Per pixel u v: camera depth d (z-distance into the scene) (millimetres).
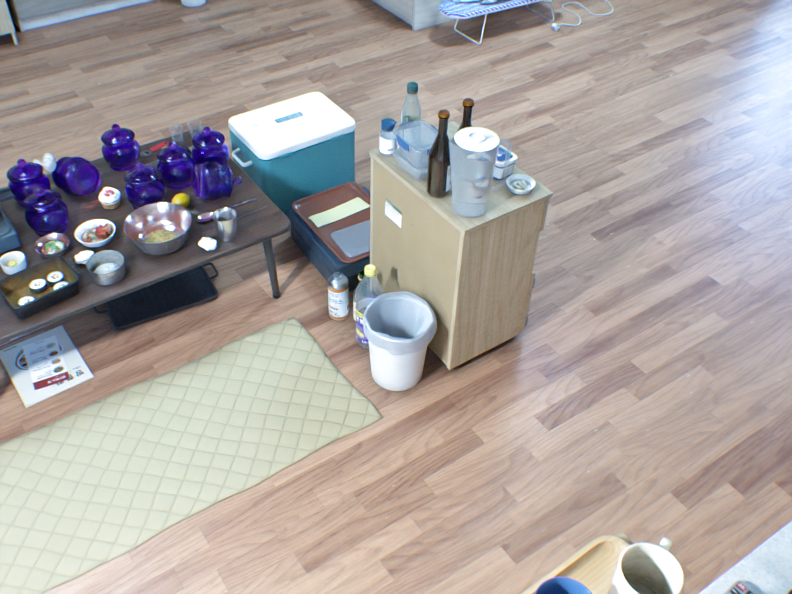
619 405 2466
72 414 2408
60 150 3444
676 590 1038
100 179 2725
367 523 2158
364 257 2737
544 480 2265
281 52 4127
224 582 2031
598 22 4436
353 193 3023
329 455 2317
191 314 2729
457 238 2192
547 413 2439
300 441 2347
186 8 4496
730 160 3457
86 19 4377
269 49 4149
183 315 2725
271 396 2469
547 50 4183
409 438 2364
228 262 2927
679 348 2644
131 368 2549
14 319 2234
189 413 2417
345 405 2447
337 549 2102
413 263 2457
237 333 2667
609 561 1153
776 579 1571
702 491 2245
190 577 2040
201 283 2835
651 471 2292
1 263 2369
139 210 2484
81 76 3917
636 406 2464
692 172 3387
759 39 4309
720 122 3683
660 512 2195
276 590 2018
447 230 2220
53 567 2051
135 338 2644
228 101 3762
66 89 3823
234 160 3100
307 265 2921
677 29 4385
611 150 3501
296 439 2352
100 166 2781
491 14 4492
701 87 3919
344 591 2018
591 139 3564
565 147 3514
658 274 2911
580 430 2394
